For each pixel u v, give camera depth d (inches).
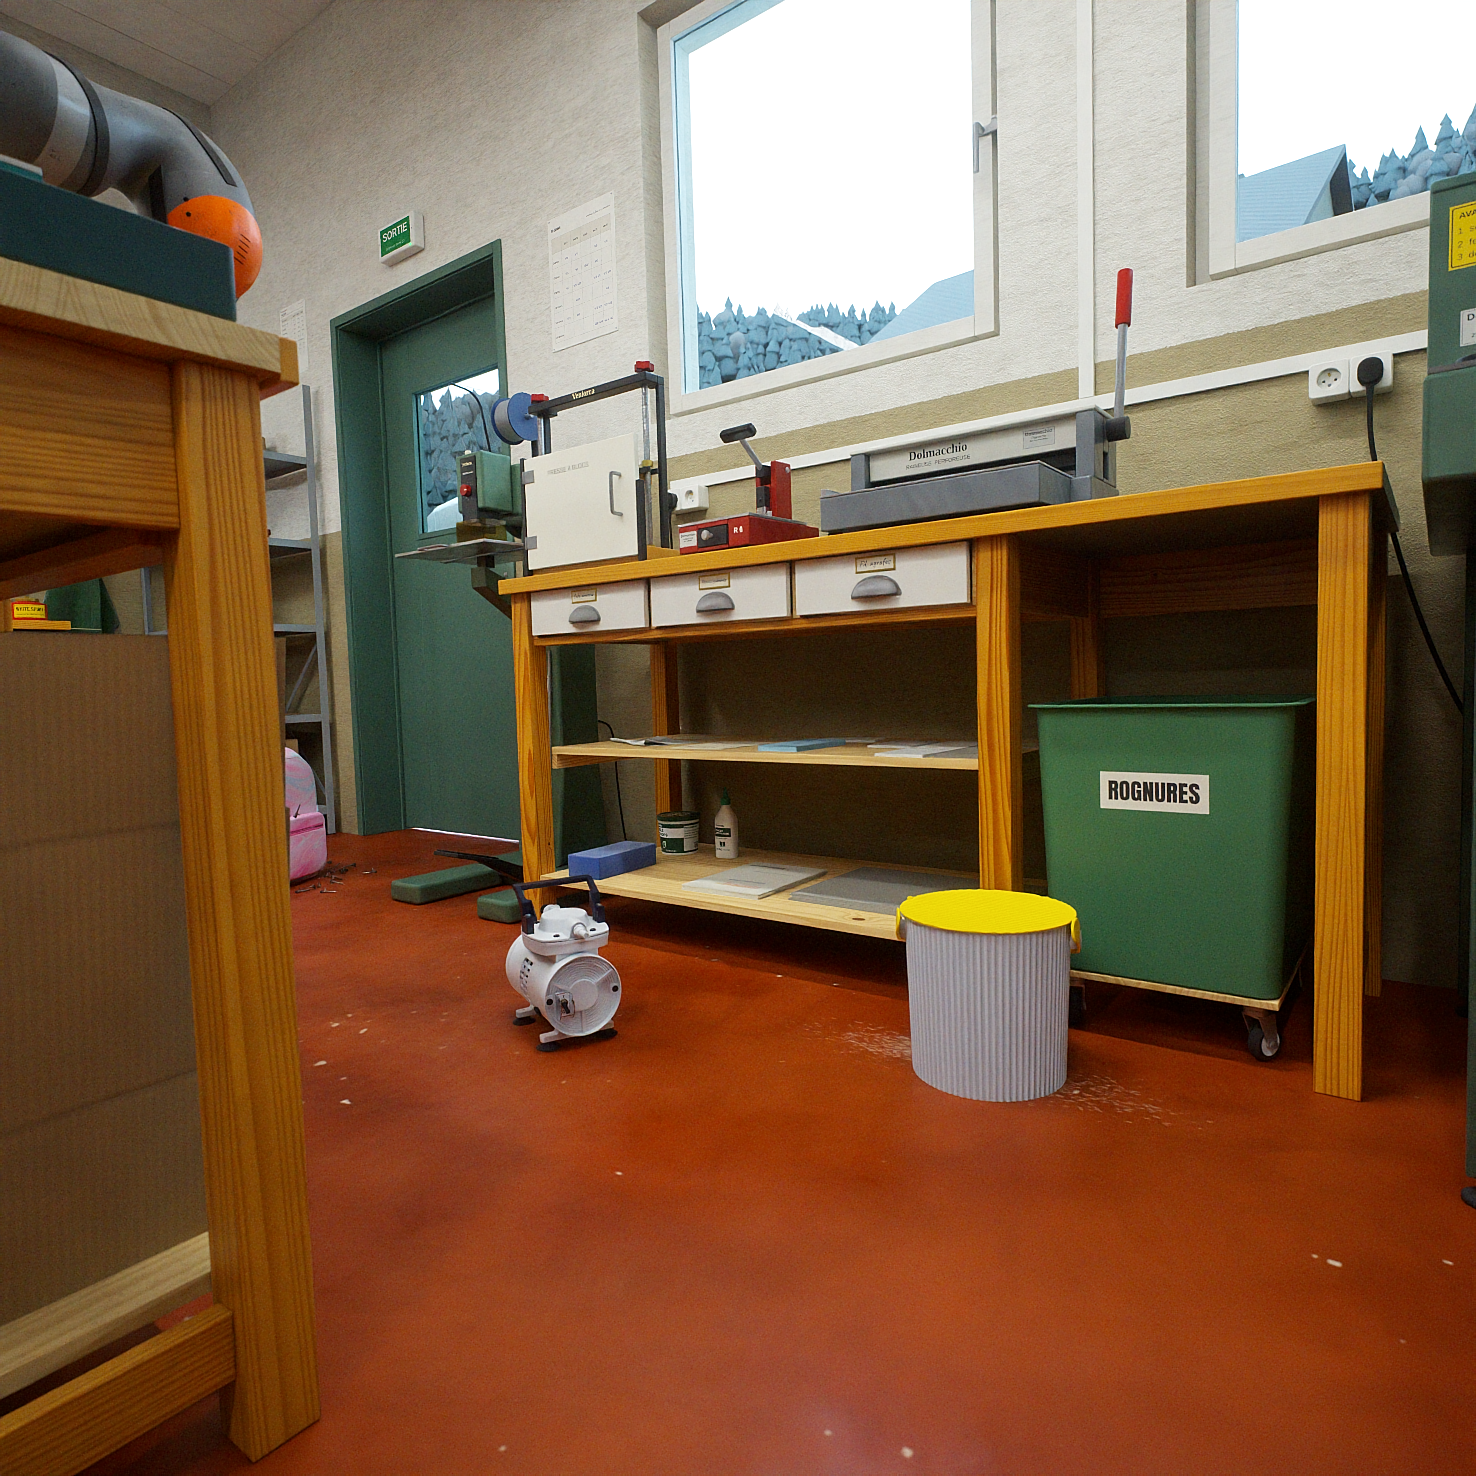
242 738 28.76
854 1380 32.15
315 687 161.91
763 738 96.20
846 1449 29.30
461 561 109.10
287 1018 30.01
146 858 29.49
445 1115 52.97
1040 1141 48.08
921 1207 42.45
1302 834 59.88
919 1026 55.47
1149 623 79.36
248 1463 29.43
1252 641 74.78
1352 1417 29.96
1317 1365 32.22
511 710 142.05
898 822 95.12
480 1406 31.49
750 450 79.06
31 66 37.99
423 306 142.31
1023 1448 29.14
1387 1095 52.03
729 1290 37.08
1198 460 76.24
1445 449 37.73
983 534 61.03
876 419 93.53
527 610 90.21
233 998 28.66
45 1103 28.15
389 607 158.18
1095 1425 29.94
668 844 100.27
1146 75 76.63
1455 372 37.41
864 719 96.69
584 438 118.41
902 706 93.95
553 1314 35.97
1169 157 76.02
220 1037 28.70
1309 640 72.42
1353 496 49.61
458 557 105.66
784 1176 45.43
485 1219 42.52
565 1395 31.86
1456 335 44.91
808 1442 29.61
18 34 147.46
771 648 103.17
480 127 126.29
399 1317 36.06
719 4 103.88
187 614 28.09
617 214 112.49
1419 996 67.13
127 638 28.25
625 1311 36.02
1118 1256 38.50
